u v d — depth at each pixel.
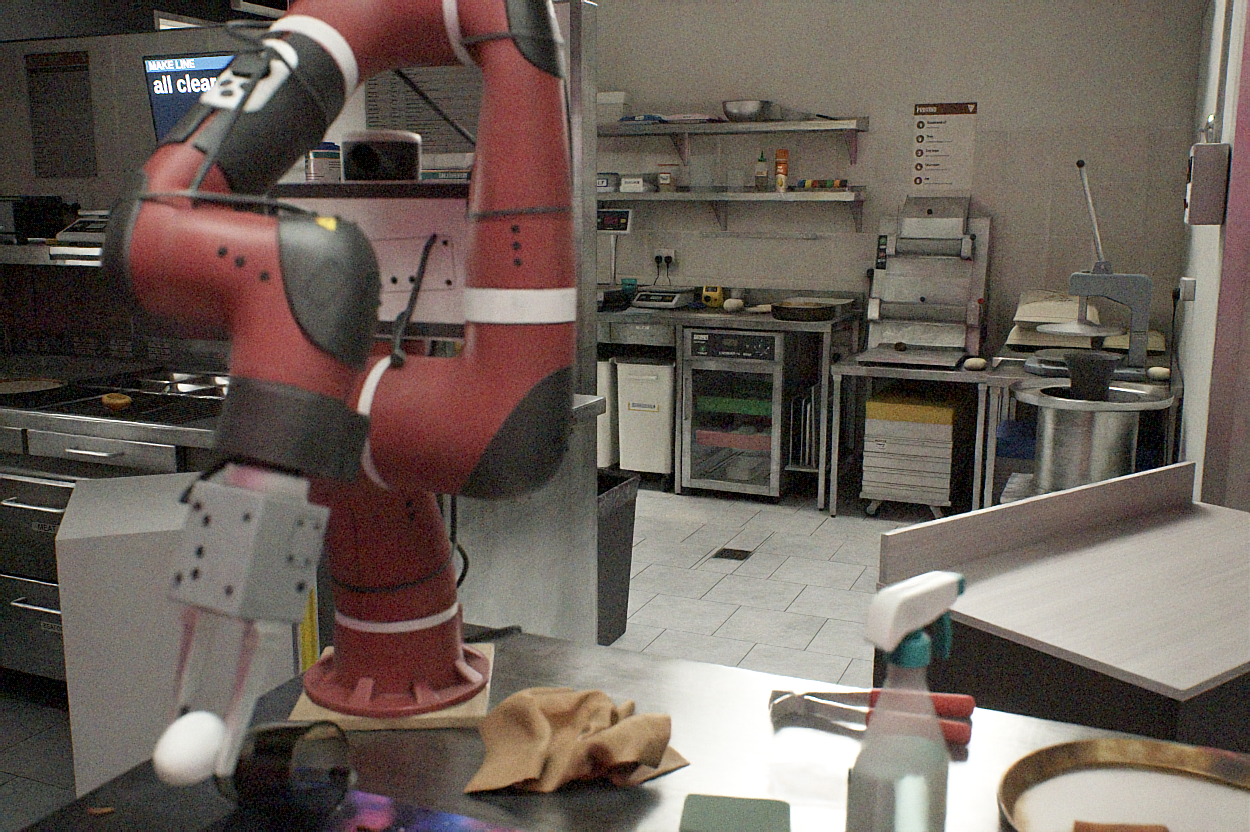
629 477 3.940
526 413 1.085
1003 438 4.541
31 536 3.153
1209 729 1.483
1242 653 1.536
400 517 1.242
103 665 2.147
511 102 1.043
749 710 1.289
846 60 5.834
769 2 5.940
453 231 1.187
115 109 3.938
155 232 0.803
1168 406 3.894
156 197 0.819
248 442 0.771
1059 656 1.557
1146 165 5.369
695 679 1.372
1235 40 3.045
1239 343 2.843
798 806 1.085
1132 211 5.424
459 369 1.107
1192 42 5.219
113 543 2.117
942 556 1.878
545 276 1.073
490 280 1.072
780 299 6.146
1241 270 2.813
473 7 1.038
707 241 6.276
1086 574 1.860
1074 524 2.086
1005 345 5.409
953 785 1.125
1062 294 5.360
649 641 3.910
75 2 4.500
